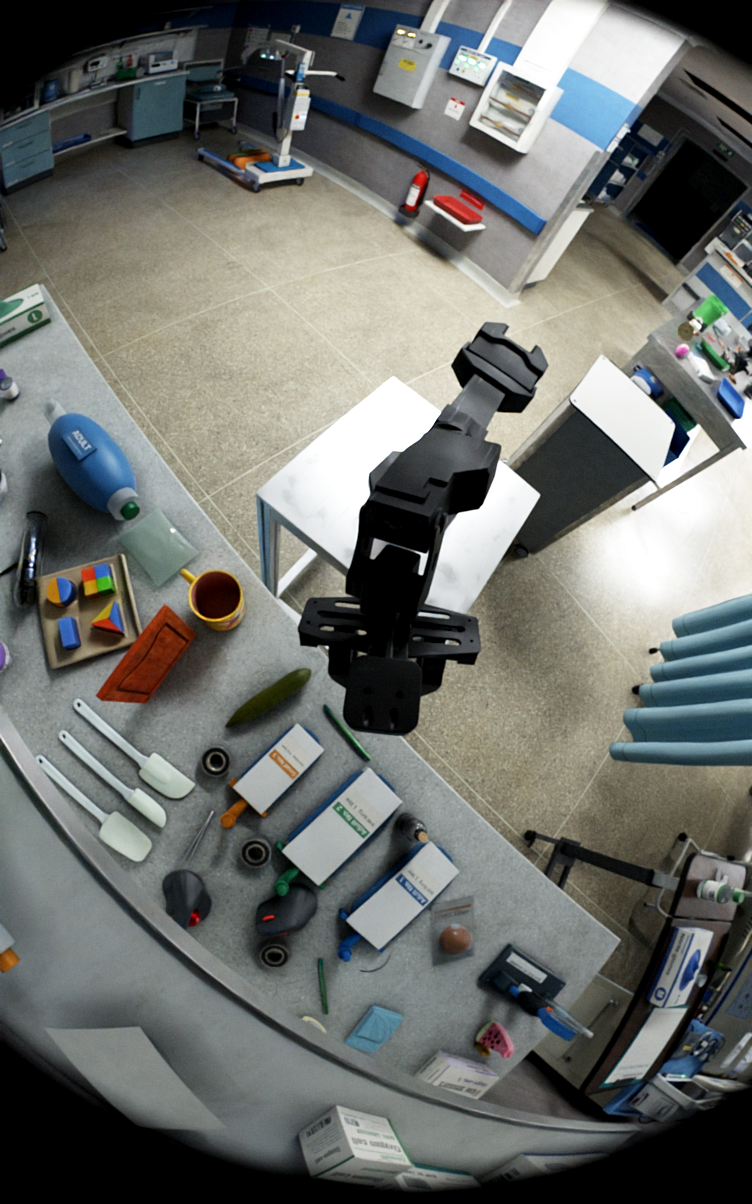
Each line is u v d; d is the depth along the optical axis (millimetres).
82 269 1839
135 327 1825
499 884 691
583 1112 630
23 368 709
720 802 2010
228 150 2767
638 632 2183
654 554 2441
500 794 1646
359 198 2913
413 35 1435
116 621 613
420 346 2383
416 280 2638
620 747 1494
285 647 725
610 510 2427
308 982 531
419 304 2539
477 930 646
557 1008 555
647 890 1683
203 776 611
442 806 714
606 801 1783
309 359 2086
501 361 442
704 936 737
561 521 1720
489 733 1723
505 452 2290
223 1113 162
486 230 2536
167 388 1773
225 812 602
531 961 635
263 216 2454
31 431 680
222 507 1681
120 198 2148
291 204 2607
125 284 1896
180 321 1922
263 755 636
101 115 2005
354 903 599
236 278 2147
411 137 2242
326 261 2435
